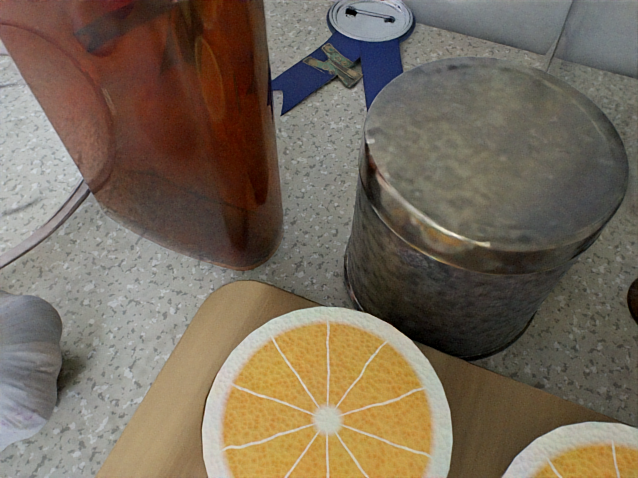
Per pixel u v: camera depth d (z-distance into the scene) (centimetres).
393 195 14.9
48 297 22.2
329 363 15.5
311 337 15.9
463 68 18.1
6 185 25.7
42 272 22.9
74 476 18.3
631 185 19.2
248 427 14.4
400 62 31.1
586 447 14.0
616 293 22.8
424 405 14.8
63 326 21.5
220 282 22.8
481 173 15.4
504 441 17.5
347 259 23.0
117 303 22.1
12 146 27.2
